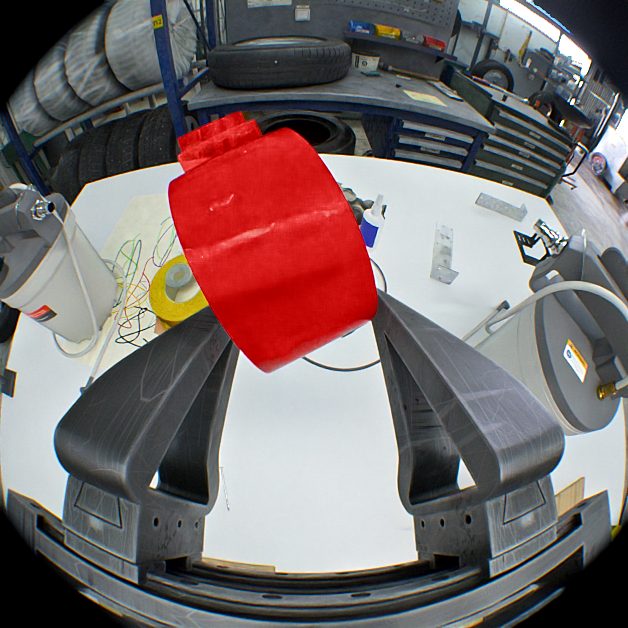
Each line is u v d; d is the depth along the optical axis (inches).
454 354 2.34
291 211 2.40
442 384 2.06
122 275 16.65
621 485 9.32
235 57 22.97
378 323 3.65
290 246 2.45
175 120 29.03
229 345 3.24
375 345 15.78
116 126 33.41
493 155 42.12
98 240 18.56
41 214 6.72
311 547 10.35
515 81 73.83
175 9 18.20
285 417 13.65
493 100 30.94
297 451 12.85
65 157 32.13
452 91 35.70
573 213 78.31
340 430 13.48
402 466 2.80
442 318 16.85
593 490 10.14
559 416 6.73
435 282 18.12
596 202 94.18
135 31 14.40
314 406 14.01
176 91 25.13
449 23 26.62
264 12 27.55
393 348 3.33
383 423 13.73
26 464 9.04
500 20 44.99
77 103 21.85
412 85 34.79
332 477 12.30
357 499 11.76
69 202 37.51
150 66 21.34
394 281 17.91
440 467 2.60
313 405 14.03
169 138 35.61
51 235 8.06
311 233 2.46
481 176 47.65
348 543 10.52
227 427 13.15
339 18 29.73
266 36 29.78
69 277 10.73
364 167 23.90
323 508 11.47
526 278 19.19
